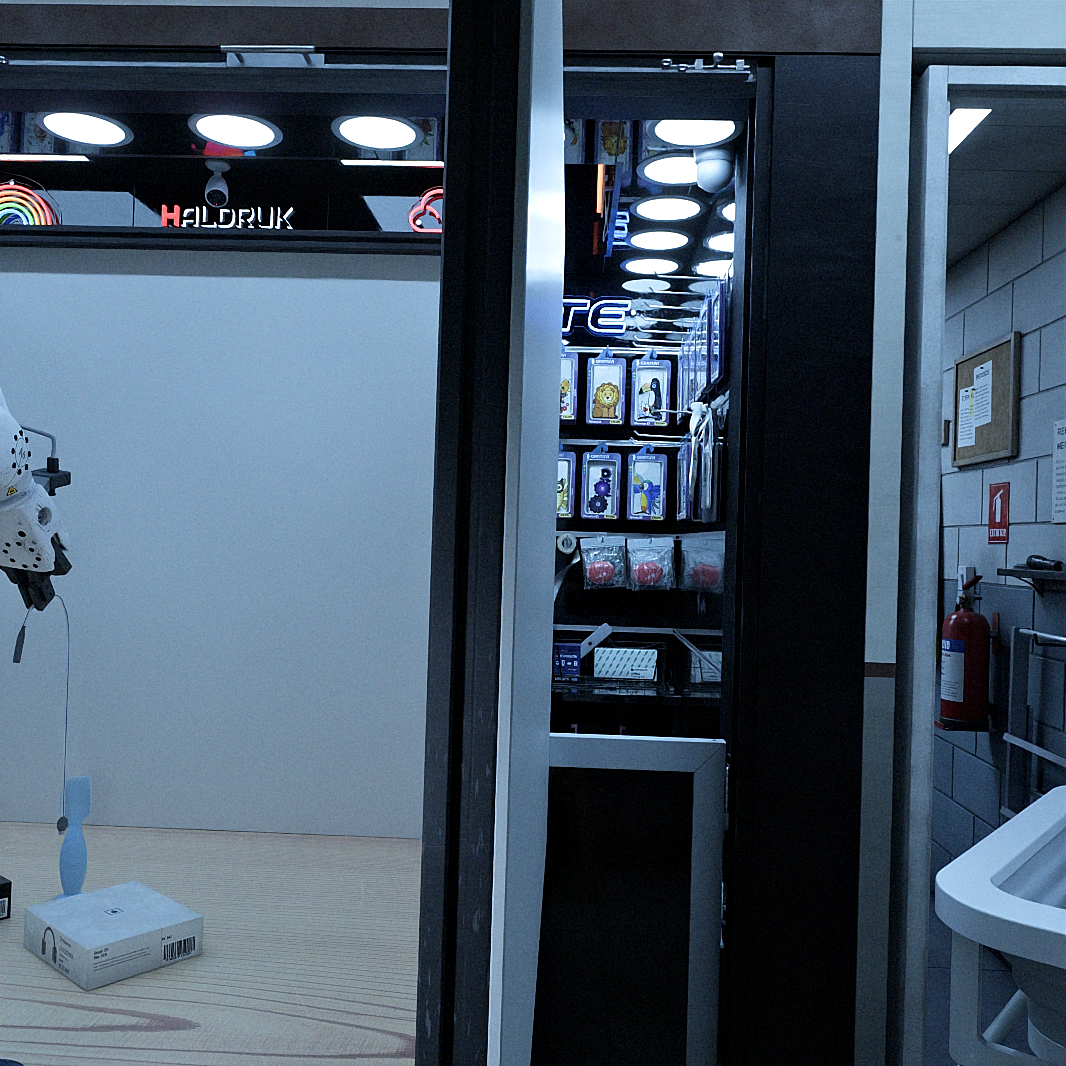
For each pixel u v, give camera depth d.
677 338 3.052
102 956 1.056
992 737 3.275
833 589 1.556
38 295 1.644
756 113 1.584
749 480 1.576
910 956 1.543
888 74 1.563
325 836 1.607
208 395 1.631
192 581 1.628
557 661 2.911
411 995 1.059
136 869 1.424
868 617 1.553
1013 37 1.556
